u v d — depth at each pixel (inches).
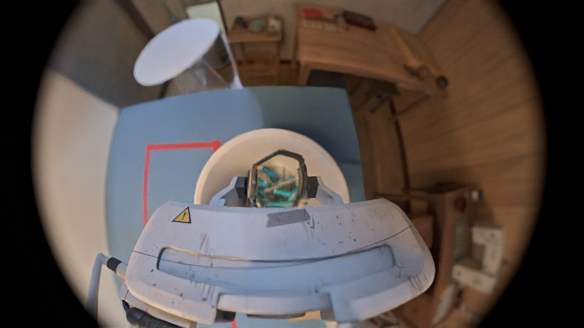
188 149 18.76
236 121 20.39
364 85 62.84
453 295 13.90
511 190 10.94
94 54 15.69
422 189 40.17
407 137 51.70
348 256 2.50
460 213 19.80
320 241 2.80
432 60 29.98
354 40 29.55
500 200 13.47
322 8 33.19
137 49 31.58
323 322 13.54
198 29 27.45
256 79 58.19
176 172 17.76
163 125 19.25
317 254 2.53
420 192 43.29
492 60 12.83
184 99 20.66
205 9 74.18
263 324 12.94
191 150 18.77
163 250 2.20
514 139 10.89
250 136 9.41
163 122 19.37
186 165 18.18
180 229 2.72
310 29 28.97
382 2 28.13
